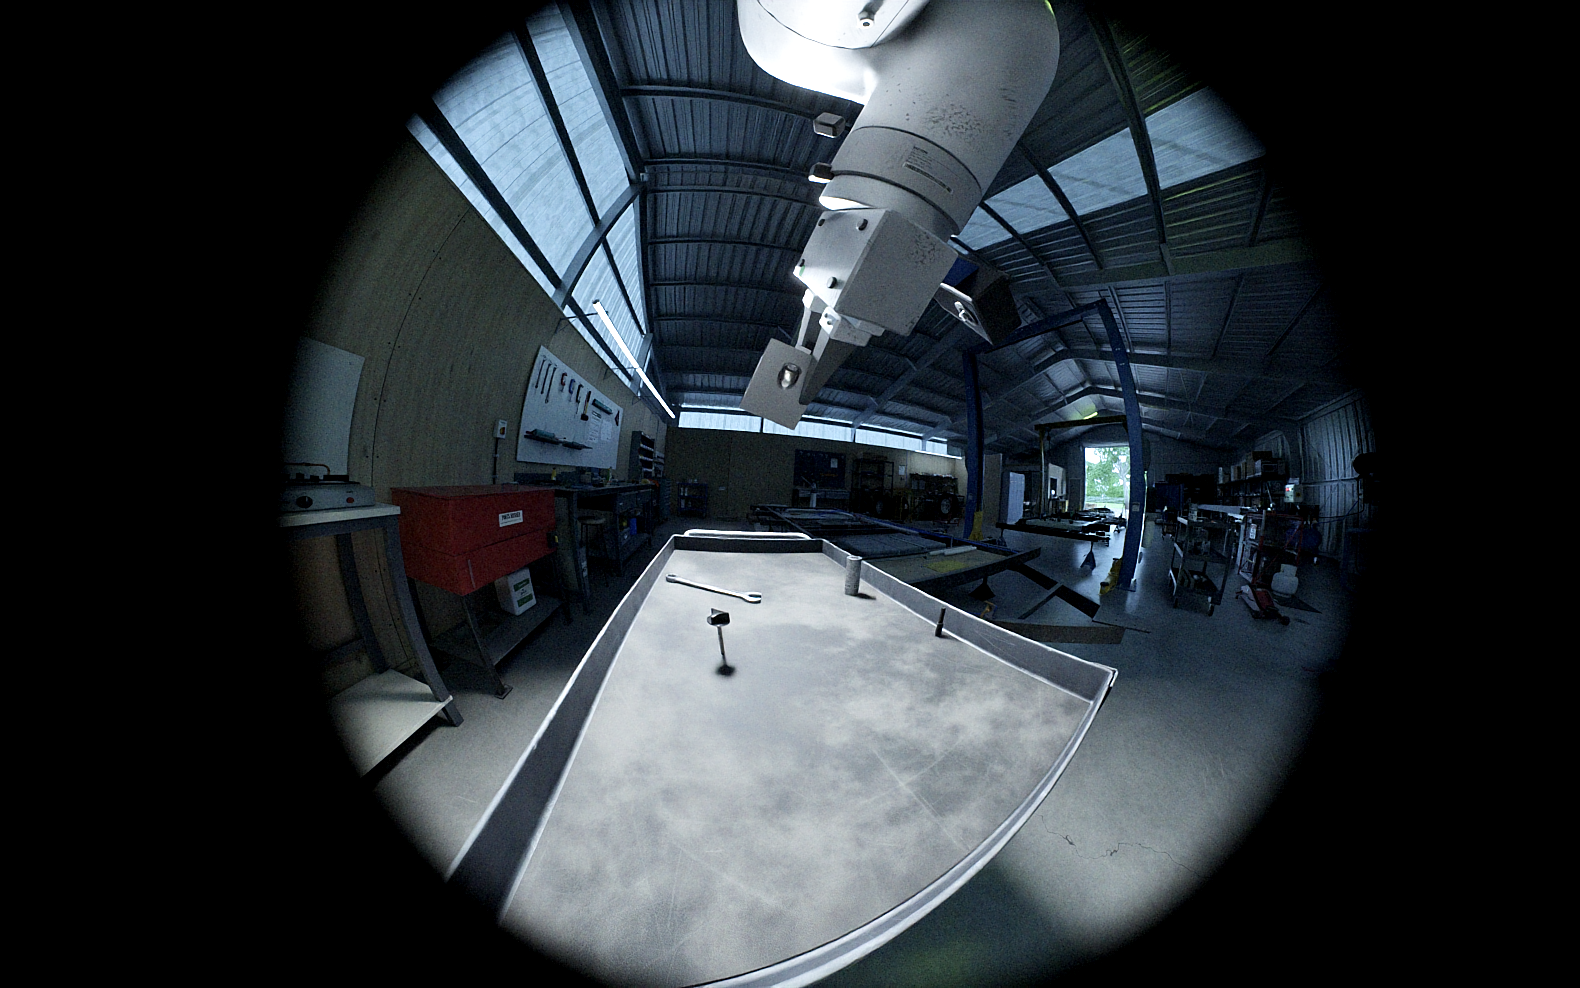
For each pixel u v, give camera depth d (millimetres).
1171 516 3988
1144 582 1362
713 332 4533
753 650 295
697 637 297
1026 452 11925
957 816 52
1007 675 205
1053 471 9411
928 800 72
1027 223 1387
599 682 134
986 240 2117
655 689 168
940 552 2313
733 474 7417
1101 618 658
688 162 1035
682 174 1216
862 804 77
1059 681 150
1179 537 2446
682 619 335
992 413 8068
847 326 112
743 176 1496
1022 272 2449
